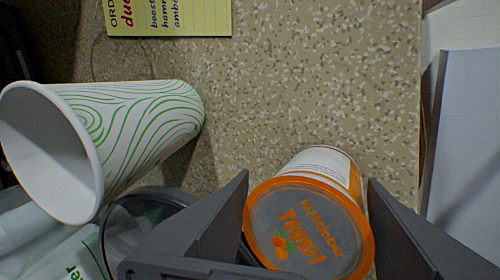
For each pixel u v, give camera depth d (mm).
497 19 679
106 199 138
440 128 713
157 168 267
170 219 105
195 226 100
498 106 650
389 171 174
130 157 144
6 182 421
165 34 213
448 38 729
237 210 138
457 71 662
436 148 731
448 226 779
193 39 206
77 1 245
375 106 166
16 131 155
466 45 718
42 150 168
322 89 176
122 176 142
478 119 673
